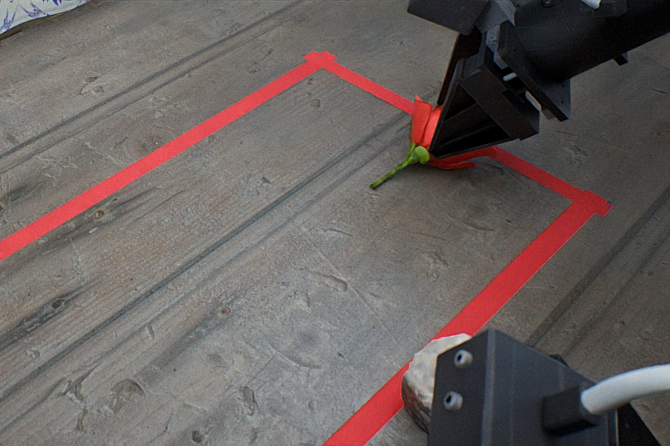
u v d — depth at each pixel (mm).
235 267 567
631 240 575
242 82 748
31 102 734
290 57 780
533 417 245
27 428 472
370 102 717
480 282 549
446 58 769
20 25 1207
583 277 549
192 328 526
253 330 523
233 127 695
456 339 447
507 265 560
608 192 615
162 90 742
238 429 467
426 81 740
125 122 705
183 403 482
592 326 517
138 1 878
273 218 605
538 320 522
